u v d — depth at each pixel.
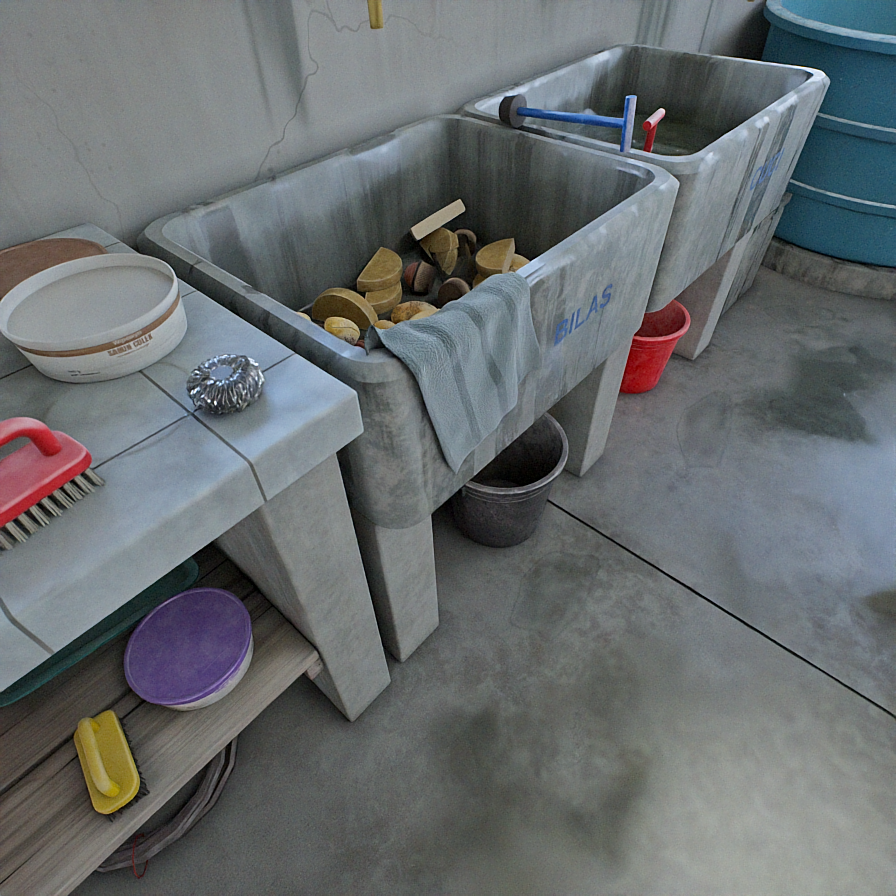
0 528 0.466
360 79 1.097
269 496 0.550
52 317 0.601
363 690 1.093
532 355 0.843
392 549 0.926
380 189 1.174
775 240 2.246
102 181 0.858
